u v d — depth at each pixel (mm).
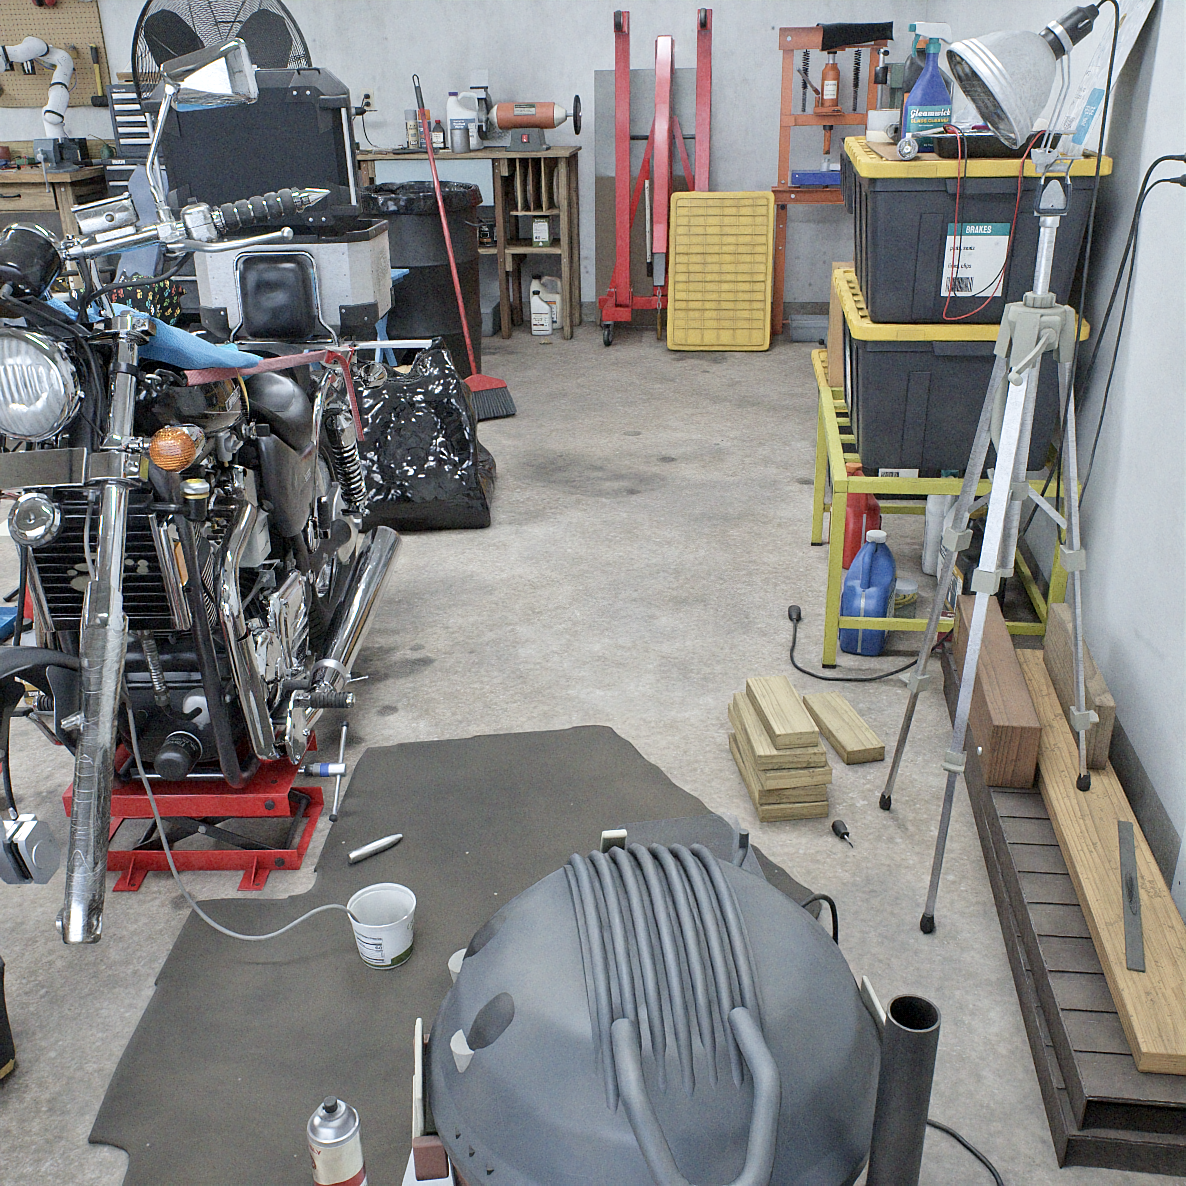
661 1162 1101
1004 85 1701
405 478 3927
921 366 2809
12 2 6706
